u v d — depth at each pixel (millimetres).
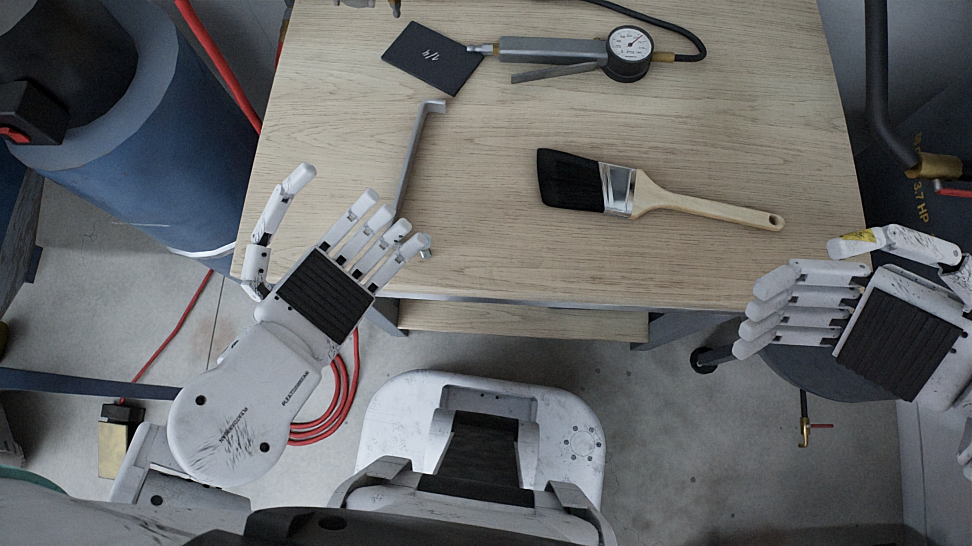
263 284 424
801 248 598
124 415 1335
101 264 1533
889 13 758
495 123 651
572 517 392
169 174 691
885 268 315
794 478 1334
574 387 1420
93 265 1532
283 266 595
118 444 1319
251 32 929
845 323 337
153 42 638
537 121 651
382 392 1055
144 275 1522
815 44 693
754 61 681
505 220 611
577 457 1013
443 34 694
